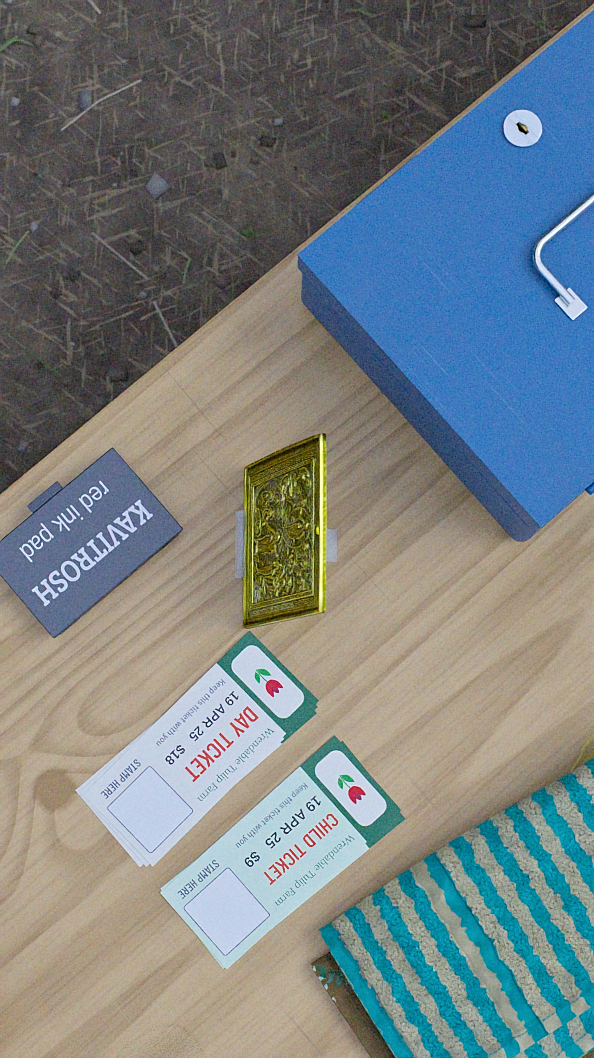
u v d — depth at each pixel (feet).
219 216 6.504
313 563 3.008
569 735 3.282
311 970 3.208
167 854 3.238
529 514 3.058
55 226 6.490
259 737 3.268
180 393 3.375
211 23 6.624
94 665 3.291
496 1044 3.095
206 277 6.467
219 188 6.517
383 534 3.337
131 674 3.289
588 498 3.354
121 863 3.234
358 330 3.150
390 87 6.593
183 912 3.218
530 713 3.288
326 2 6.642
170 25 6.621
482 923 3.129
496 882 3.141
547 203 3.146
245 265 6.476
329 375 3.385
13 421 6.371
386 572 3.326
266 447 3.361
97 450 3.355
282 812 3.249
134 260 6.473
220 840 3.239
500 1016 3.104
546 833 3.145
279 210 6.511
